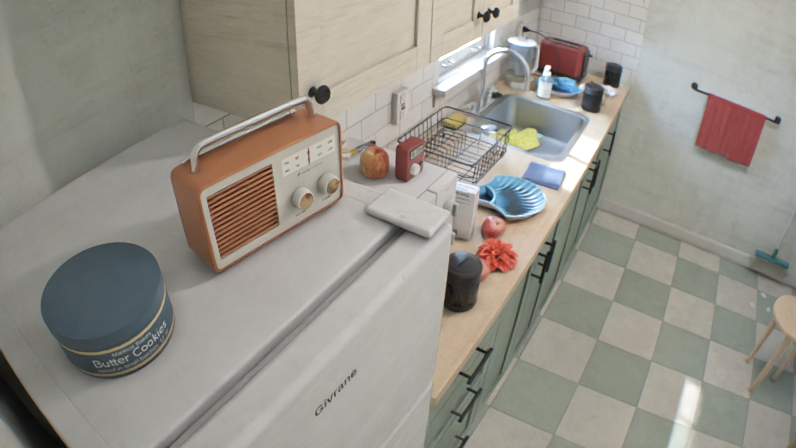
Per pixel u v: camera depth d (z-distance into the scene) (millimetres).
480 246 1456
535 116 2387
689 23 2300
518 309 1770
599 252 2881
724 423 1876
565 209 1892
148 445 412
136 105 901
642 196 3010
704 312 2463
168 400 457
